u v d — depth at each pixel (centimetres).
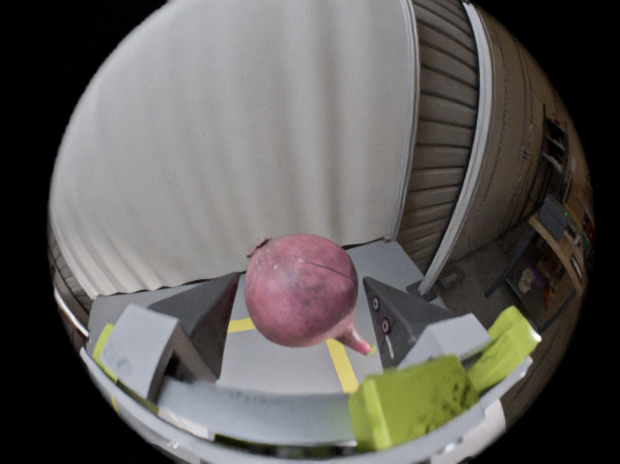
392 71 27.0
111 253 29.7
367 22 19.0
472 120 49.1
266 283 8.5
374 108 31.4
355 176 40.7
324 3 15.3
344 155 37.2
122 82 10.7
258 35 17.9
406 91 30.3
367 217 48.3
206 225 36.3
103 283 32.6
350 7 16.4
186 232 35.5
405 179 40.8
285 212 40.9
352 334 11.0
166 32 9.0
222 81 21.5
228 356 29.7
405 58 25.2
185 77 18.3
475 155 18.6
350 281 9.7
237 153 30.2
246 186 34.6
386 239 52.1
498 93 46.7
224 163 30.7
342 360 29.7
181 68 16.8
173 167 26.9
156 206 29.7
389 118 33.6
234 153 30.1
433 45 29.8
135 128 18.9
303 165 36.1
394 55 24.7
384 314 7.8
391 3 15.1
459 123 49.2
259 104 26.1
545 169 126.5
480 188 84.5
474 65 33.3
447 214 77.7
